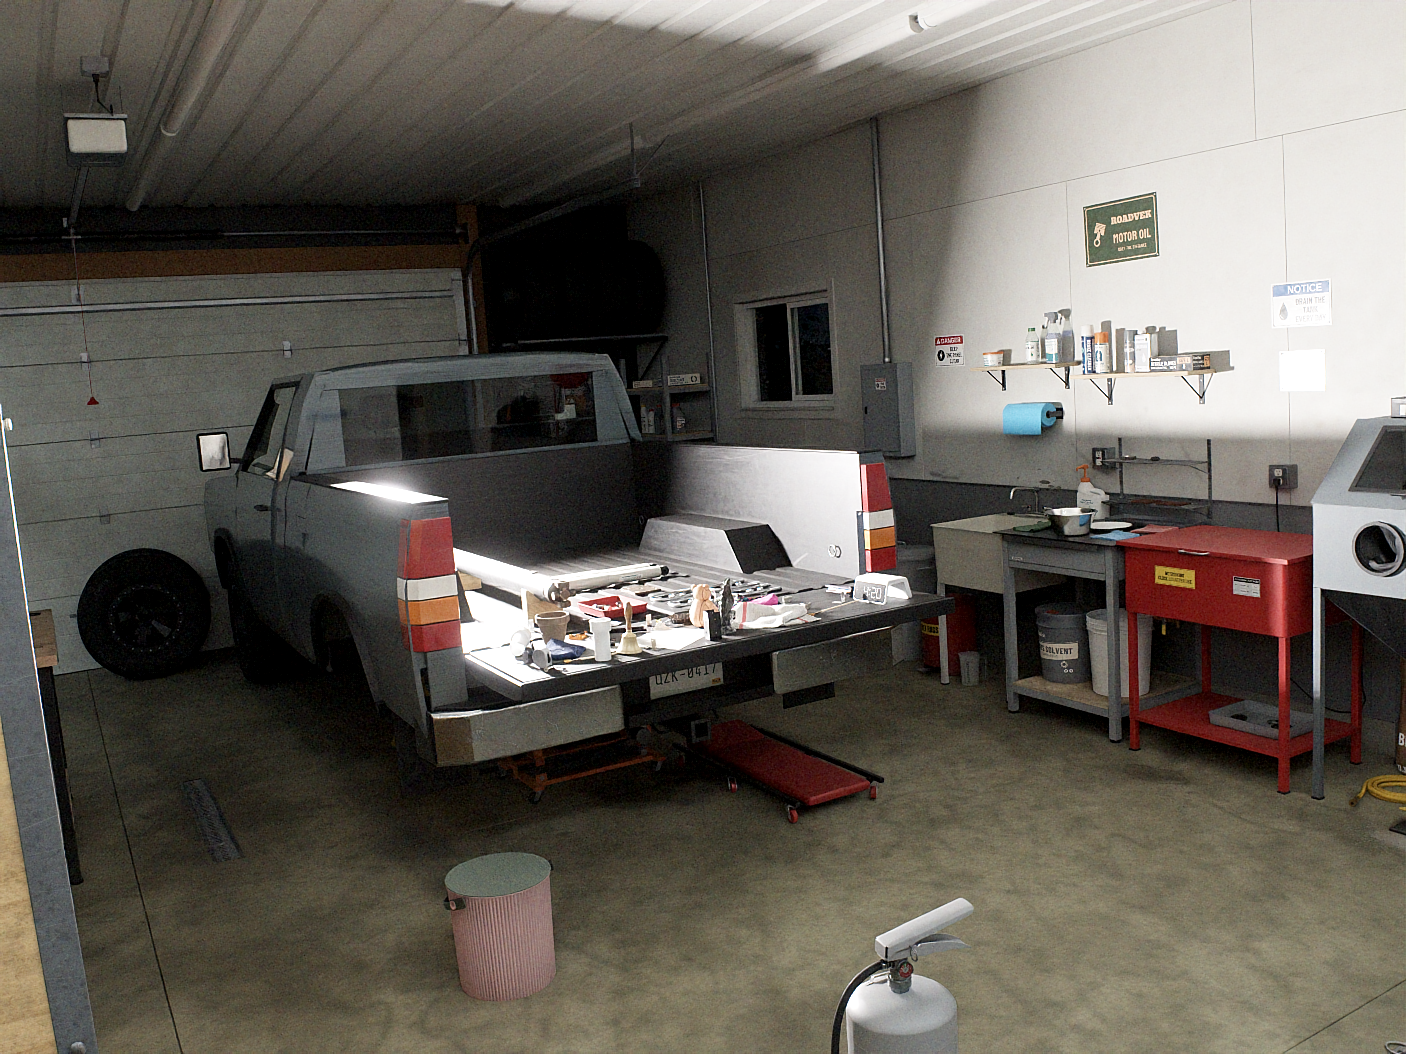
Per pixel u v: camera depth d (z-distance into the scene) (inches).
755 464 210.45
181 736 252.54
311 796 209.15
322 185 315.74
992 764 201.79
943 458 276.23
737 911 153.69
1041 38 217.53
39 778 36.43
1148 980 128.76
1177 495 220.49
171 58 189.91
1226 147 202.17
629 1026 127.68
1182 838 165.36
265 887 170.61
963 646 258.49
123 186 292.36
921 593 172.67
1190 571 187.97
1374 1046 112.41
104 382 320.52
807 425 322.23
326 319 349.18
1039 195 240.72
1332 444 192.20
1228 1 197.26
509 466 238.64
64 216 315.49
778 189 320.36
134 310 322.80
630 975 138.85
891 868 163.38
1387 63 175.91
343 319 351.65
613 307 364.58
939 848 168.84
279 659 287.75
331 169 294.43
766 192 325.47
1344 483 167.99
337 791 211.00
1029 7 196.16
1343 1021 117.22
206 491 316.73
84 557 321.11
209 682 300.73
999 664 266.02
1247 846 160.82
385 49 194.35
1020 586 234.32
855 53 210.40
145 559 305.17
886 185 281.66
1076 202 232.62
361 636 173.62
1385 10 174.96
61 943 37.03
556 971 140.94
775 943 144.28
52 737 172.18
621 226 398.29
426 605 150.55
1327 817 168.02
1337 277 187.78
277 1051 126.47
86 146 194.31
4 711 35.82
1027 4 195.94
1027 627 259.02
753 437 346.61
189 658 312.48
